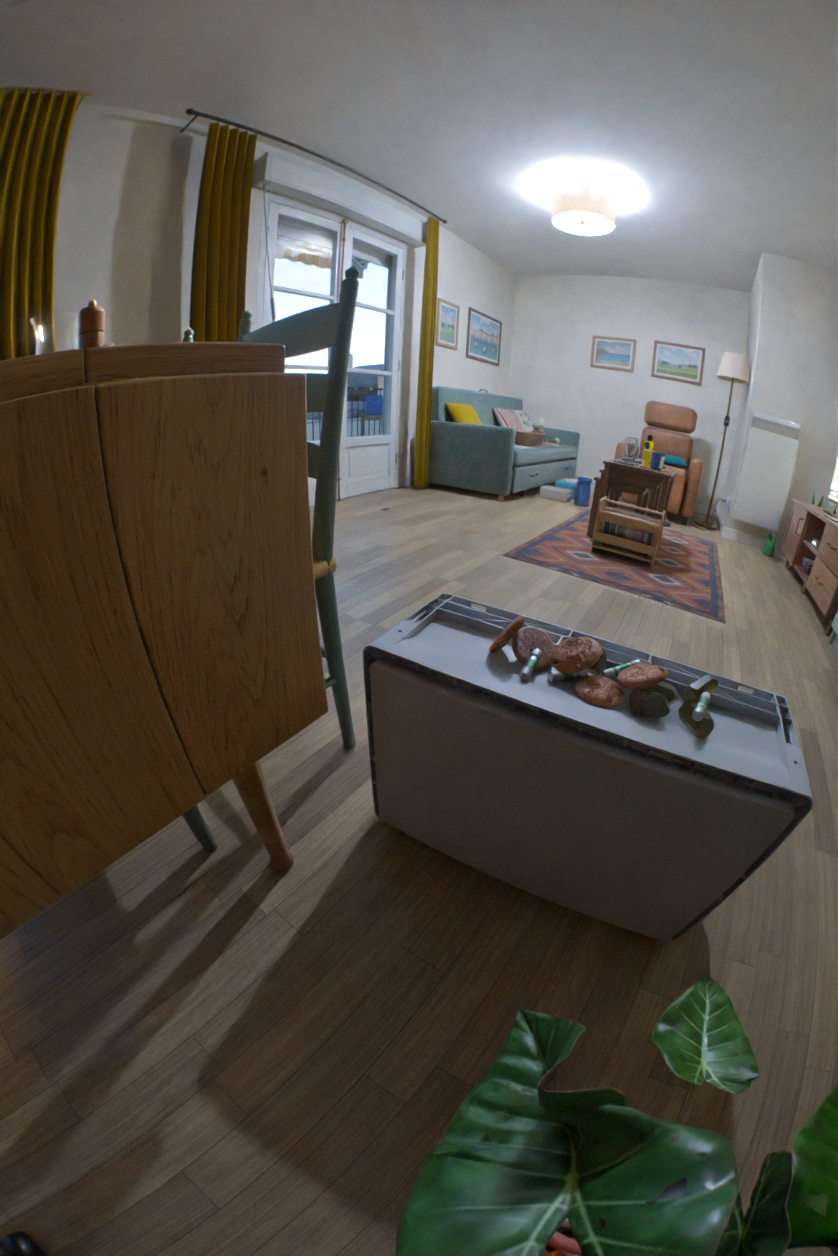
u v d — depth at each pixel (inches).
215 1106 10.05
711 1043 7.53
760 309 80.49
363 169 67.27
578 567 78.09
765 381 90.22
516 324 163.99
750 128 26.61
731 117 26.12
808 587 69.23
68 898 18.13
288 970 18.25
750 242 68.20
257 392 10.32
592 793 17.47
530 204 83.27
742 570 88.30
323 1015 16.12
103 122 23.39
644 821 16.57
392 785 25.24
